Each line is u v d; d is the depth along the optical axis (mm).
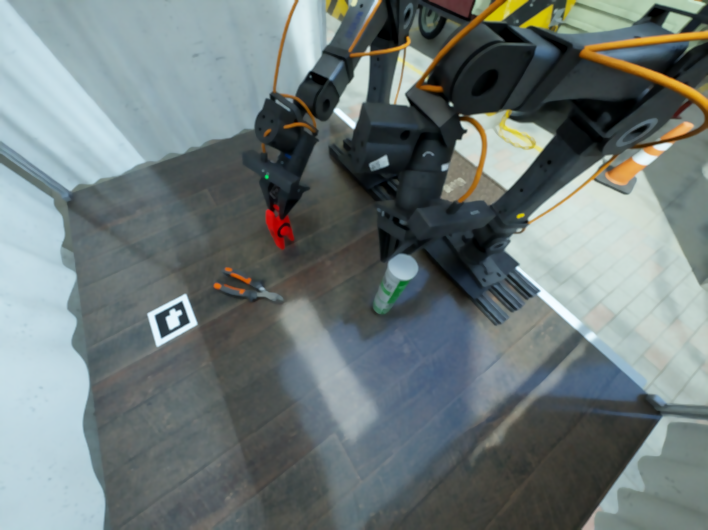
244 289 630
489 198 1796
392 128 245
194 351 554
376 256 683
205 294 622
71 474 417
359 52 441
